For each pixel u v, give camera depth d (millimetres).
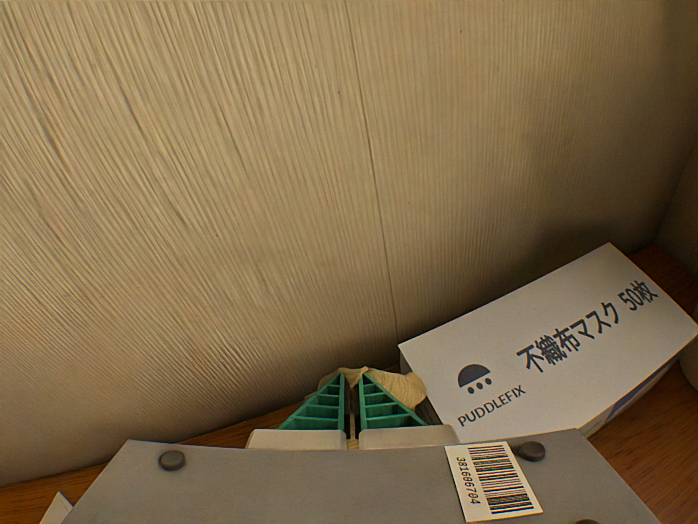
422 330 327
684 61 221
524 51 183
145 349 233
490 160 227
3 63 103
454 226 255
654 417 247
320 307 263
